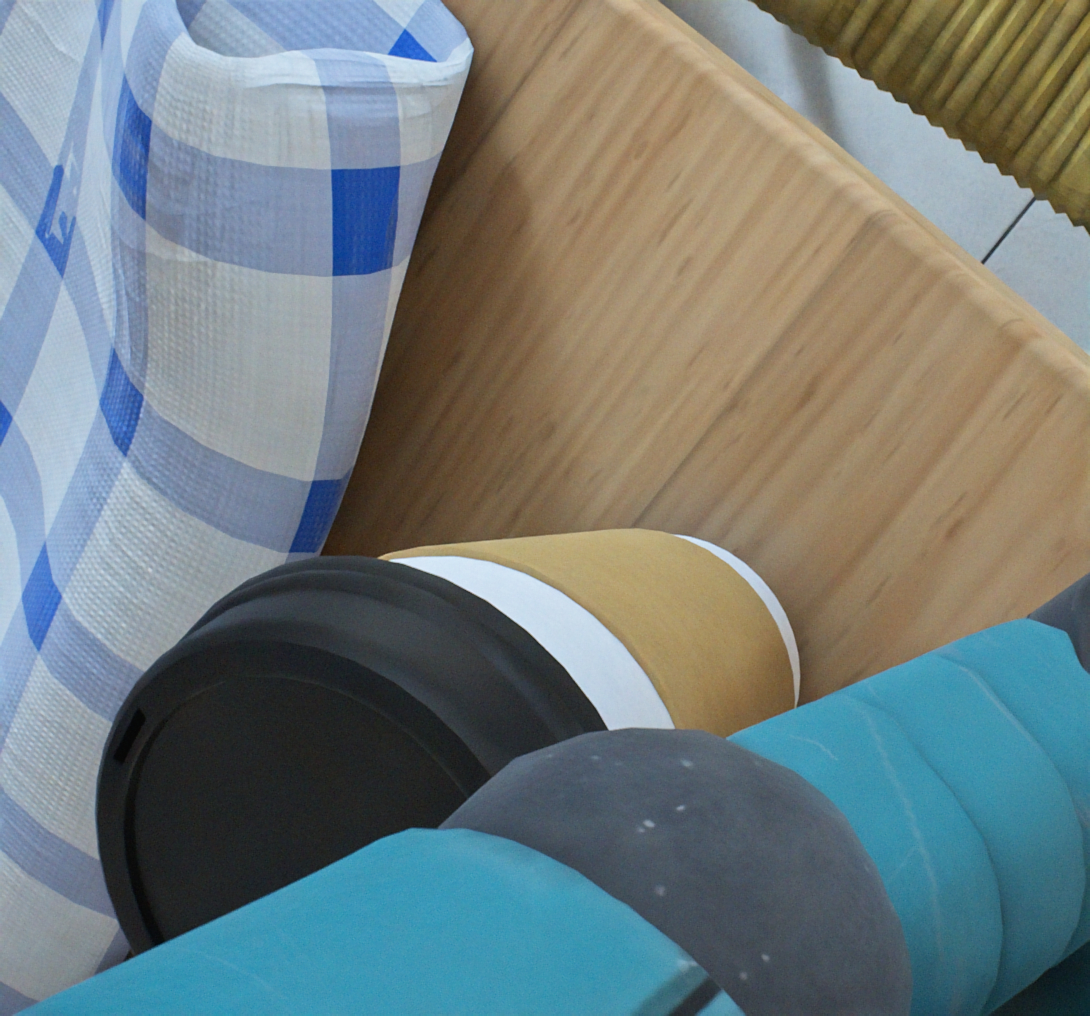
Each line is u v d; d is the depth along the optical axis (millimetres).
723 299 234
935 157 969
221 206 199
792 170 229
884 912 56
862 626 231
